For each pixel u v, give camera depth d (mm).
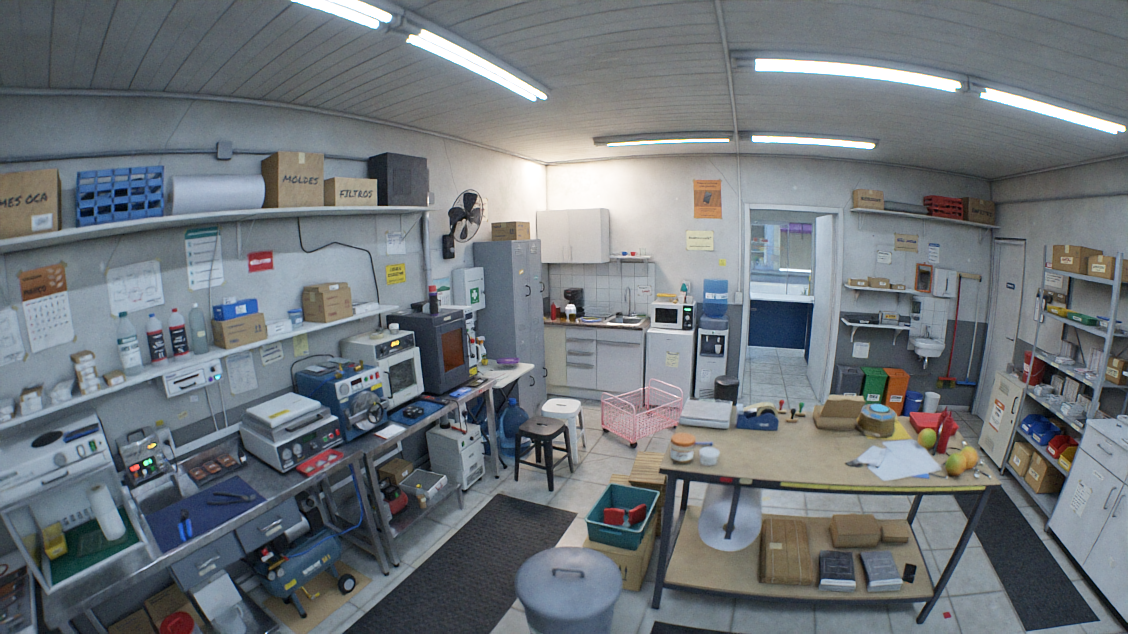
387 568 2066
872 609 1494
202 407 1595
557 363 4825
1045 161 1671
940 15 789
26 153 602
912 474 1297
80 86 725
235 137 1621
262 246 1904
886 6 886
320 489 2312
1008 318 2736
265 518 1368
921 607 1364
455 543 2415
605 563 1543
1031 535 1404
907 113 1880
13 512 560
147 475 1130
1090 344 1413
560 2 1257
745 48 1549
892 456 1465
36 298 747
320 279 2307
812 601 1514
